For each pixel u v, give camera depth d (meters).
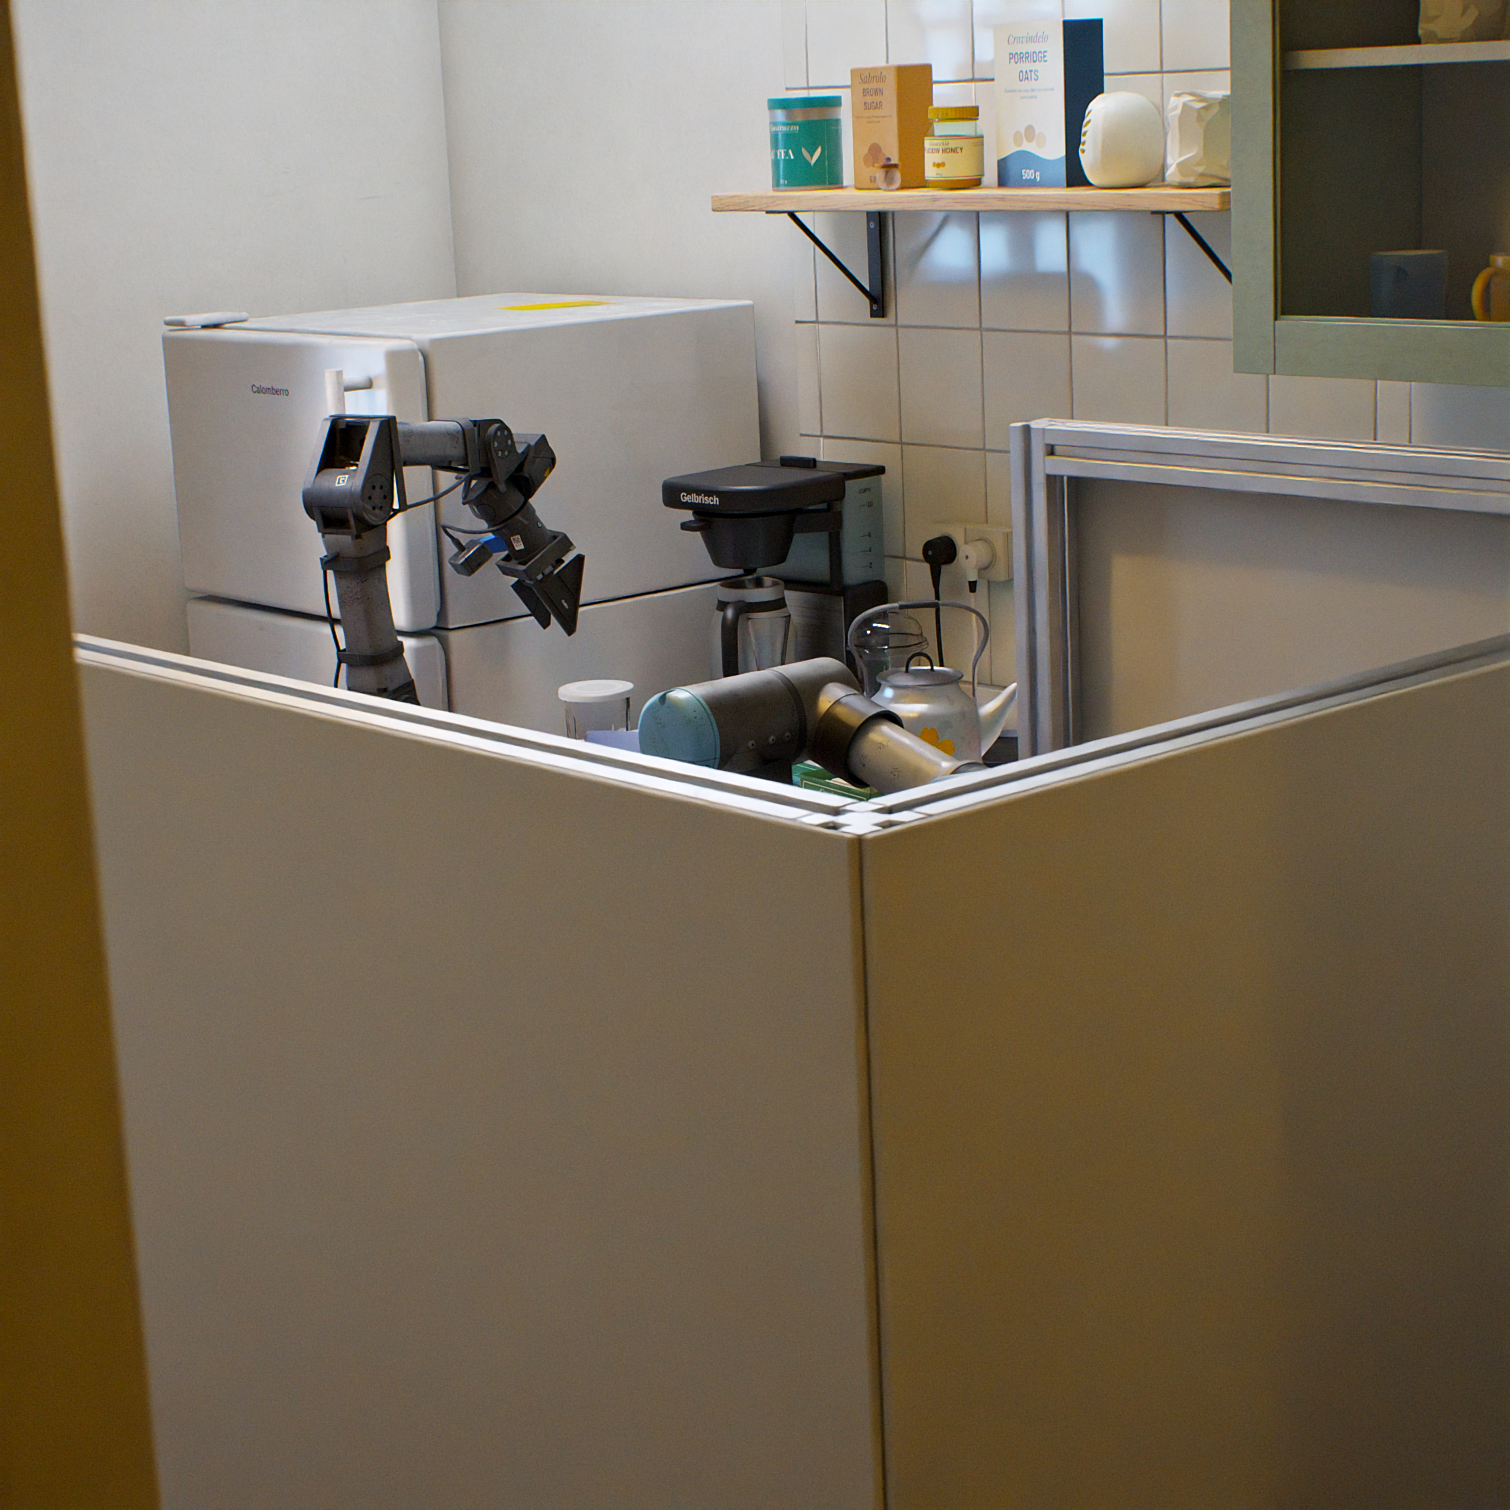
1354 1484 1.400
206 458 3.951
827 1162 1.170
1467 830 1.388
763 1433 1.234
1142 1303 1.274
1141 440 2.350
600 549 3.844
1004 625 3.763
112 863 1.580
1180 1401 1.301
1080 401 3.595
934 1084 1.167
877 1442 1.182
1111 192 3.236
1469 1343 1.450
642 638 3.912
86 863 0.347
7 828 0.335
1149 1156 1.263
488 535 3.721
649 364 3.856
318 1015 1.446
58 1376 0.349
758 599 3.750
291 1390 1.535
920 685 3.314
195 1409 1.622
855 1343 1.177
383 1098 1.414
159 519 4.255
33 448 0.334
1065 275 3.577
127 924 1.579
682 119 4.069
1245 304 2.989
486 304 4.129
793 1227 1.193
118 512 4.209
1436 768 1.365
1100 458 2.399
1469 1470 1.465
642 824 1.221
